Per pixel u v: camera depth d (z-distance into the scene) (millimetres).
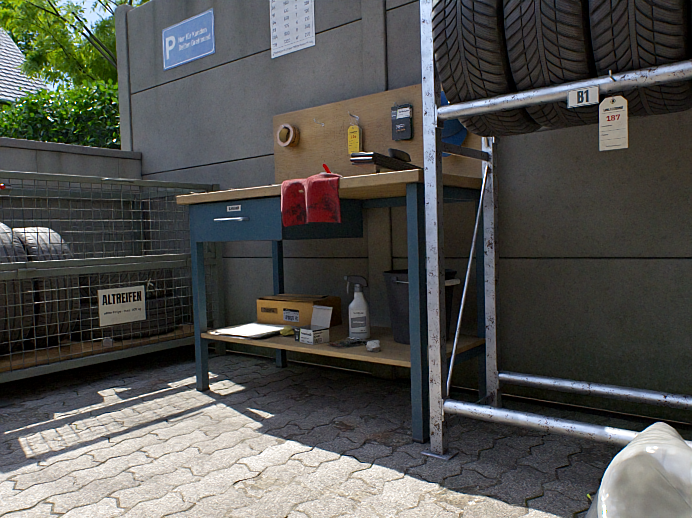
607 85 1312
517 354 2173
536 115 1536
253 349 3117
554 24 1322
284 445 1773
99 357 2606
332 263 2728
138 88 3676
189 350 3350
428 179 1619
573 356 2042
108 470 1622
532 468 1547
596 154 1957
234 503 1396
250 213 2162
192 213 2409
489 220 1931
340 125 2551
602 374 1984
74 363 2515
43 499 1453
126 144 3768
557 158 2040
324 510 1348
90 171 3434
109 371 2866
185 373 2774
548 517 1281
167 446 1796
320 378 2603
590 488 1417
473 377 2294
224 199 2214
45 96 7177
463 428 1880
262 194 2078
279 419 2029
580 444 1713
